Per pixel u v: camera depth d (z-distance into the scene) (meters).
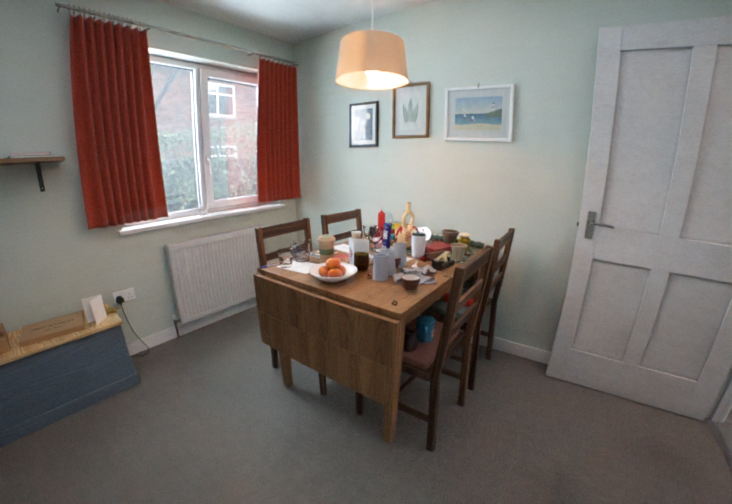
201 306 2.335
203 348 2.152
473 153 1.993
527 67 1.656
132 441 1.306
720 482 1.042
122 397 1.585
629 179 1.388
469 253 1.861
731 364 1.276
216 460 1.266
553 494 1.101
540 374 1.890
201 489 1.120
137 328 2.017
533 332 2.021
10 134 1.277
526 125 1.753
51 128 1.417
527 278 1.973
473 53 1.813
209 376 1.852
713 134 1.134
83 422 1.373
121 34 1.516
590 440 1.346
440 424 1.532
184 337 2.278
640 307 1.468
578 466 1.214
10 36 1.185
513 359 2.071
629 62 1.257
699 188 1.214
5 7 1.141
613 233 1.481
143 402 1.568
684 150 1.208
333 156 2.682
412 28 1.992
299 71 2.681
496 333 2.187
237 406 1.619
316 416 1.587
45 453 1.168
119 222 1.760
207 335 2.331
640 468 1.162
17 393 1.210
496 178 1.946
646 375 1.503
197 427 1.443
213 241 2.332
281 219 2.983
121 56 1.534
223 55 2.144
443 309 1.790
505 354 2.136
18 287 1.414
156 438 1.343
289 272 1.537
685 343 1.371
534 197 1.833
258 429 1.471
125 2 1.544
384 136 2.350
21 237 1.396
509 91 1.748
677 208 1.278
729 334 1.235
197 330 2.394
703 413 1.354
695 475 1.090
